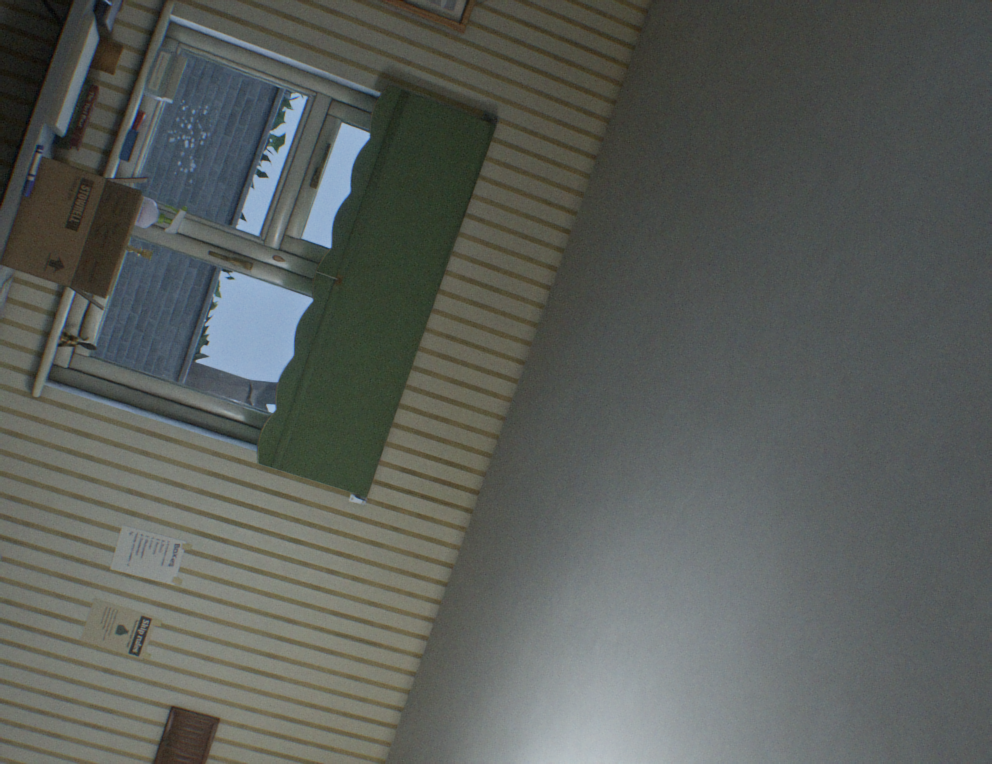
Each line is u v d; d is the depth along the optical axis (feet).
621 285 12.665
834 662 7.530
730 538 9.152
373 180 13.799
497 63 14.171
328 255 13.793
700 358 10.520
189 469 13.885
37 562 13.586
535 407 13.894
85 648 13.833
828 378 8.596
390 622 14.681
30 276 13.199
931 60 8.558
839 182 9.260
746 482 9.191
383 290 13.995
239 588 14.189
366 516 14.453
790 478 8.653
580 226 14.386
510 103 14.266
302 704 14.540
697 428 10.179
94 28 11.415
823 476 8.283
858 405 8.158
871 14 9.553
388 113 13.759
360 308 13.957
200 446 13.884
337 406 14.029
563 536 12.040
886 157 8.747
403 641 14.750
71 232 11.397
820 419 8.531
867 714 7.080
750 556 8.818
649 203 12.649
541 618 11.908
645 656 9.777
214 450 13.928
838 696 7.385
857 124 9.263
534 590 12.284
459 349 14.480
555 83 14.366
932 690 6.637
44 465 13.481
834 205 9.228
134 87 13.105
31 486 13.472
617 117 14.375
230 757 14.404
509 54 14.192
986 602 6.468
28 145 10.940
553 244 14.600
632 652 9.998
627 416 11.534
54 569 13.642
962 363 7.279
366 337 14.014
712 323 10.513
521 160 14.382
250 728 14.421
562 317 13.992
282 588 14.313
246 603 14.230
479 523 14.419
